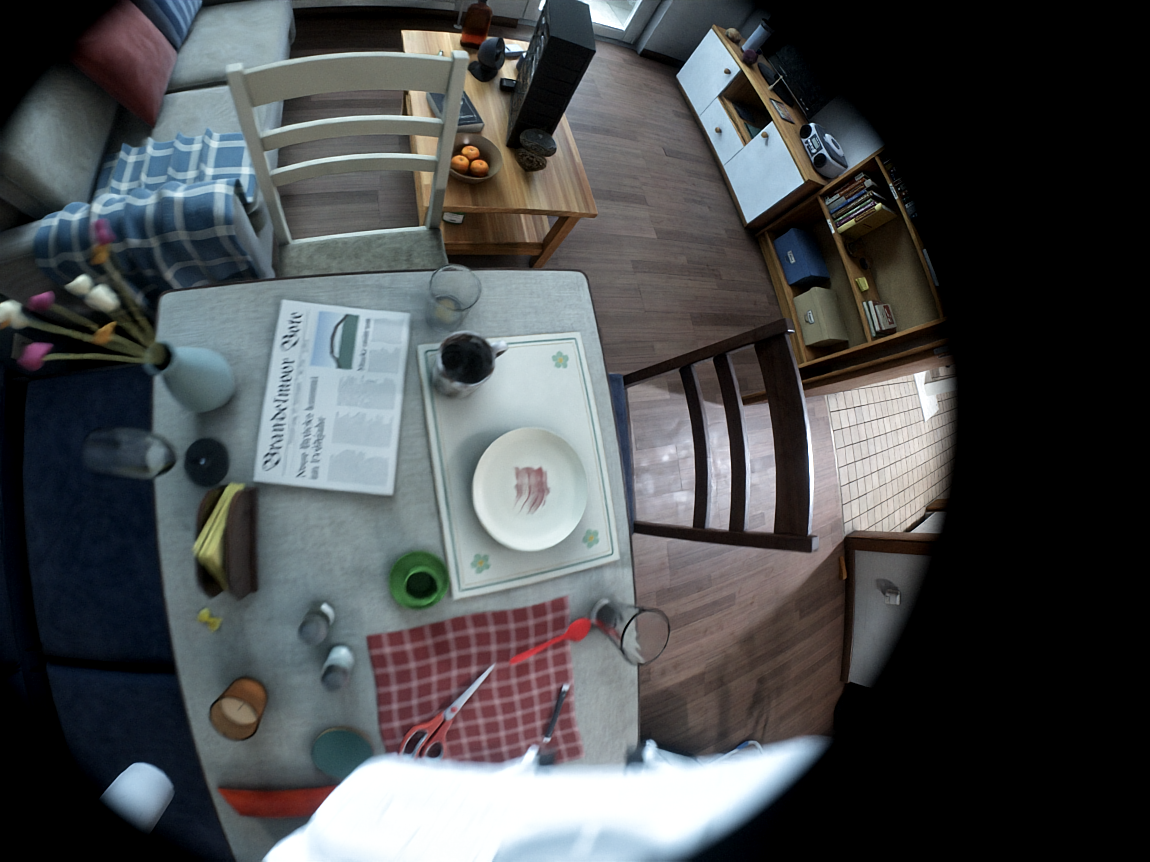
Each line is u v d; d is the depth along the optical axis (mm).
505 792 115
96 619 715
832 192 1313
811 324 1574
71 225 695
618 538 620
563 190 1116
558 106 939
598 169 1689
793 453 569
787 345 570
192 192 753
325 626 469
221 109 1004
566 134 1169
